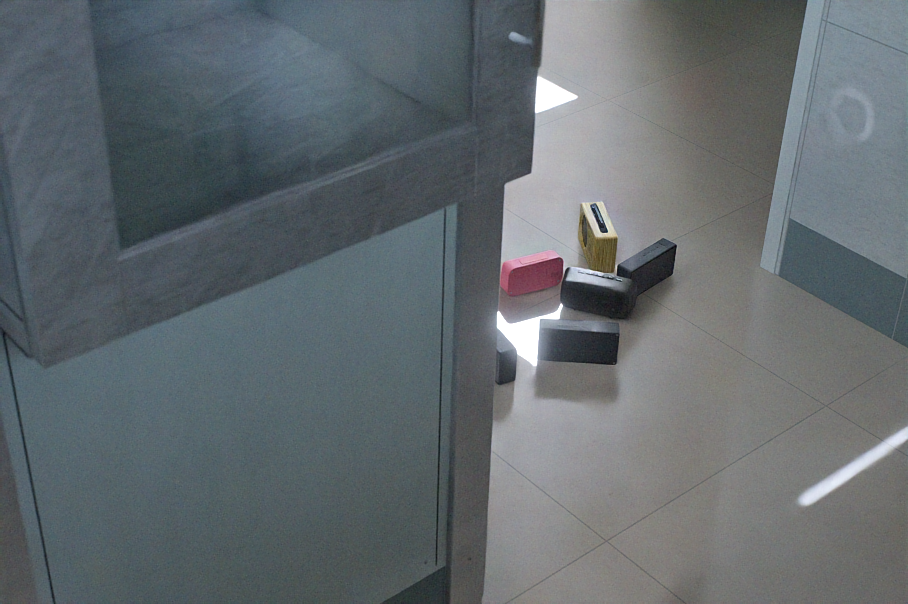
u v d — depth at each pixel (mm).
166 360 1545
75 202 1215
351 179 1417
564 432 2660
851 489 2552
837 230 2949
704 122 3725
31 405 1453
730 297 3050
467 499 2028
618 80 3921
